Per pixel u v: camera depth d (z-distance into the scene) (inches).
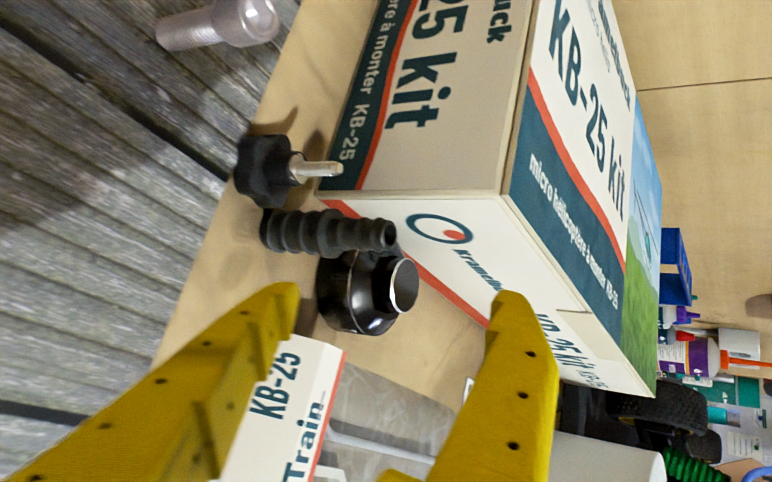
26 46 6.30
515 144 8.89
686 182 26.31
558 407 21.21
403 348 13.09
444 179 9.19
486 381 3.49
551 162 10.43
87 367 6.76
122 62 7.27
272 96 9.69
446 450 2.99
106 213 7.03
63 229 6.58
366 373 11.80
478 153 9.13
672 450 24.12
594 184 13.38
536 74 9.83
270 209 9.56
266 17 7.18
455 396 15.31
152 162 7.60
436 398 14.38
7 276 6.06
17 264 6.15
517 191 8.81
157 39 7.64
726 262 33.14
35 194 6.33
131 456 2.95
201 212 8.25
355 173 10.22
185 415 3.25
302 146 10.31
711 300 39.28
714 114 21.50
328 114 10.99
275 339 4.46
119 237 7.16
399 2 12.17
